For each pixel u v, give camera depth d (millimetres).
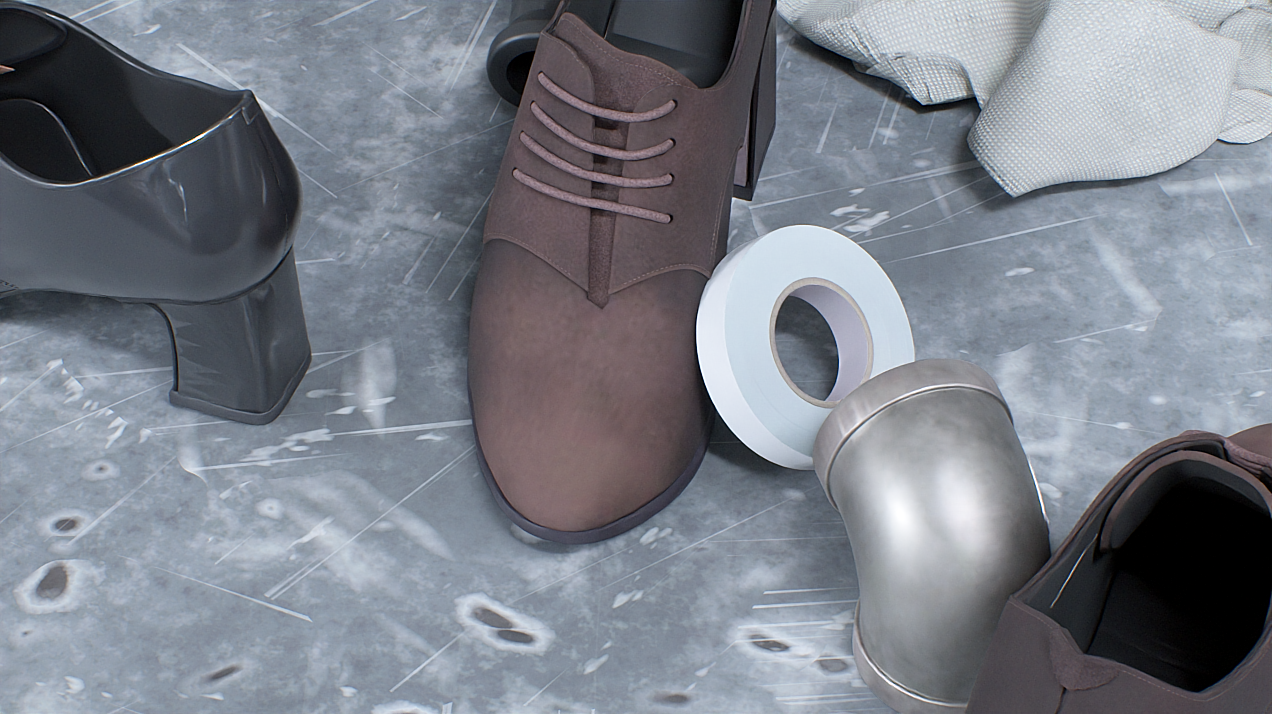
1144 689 771
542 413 952
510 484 950
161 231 938
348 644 936
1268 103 1102
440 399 1006
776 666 932
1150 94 1060
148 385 1009
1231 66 1065
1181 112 1063
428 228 1061
